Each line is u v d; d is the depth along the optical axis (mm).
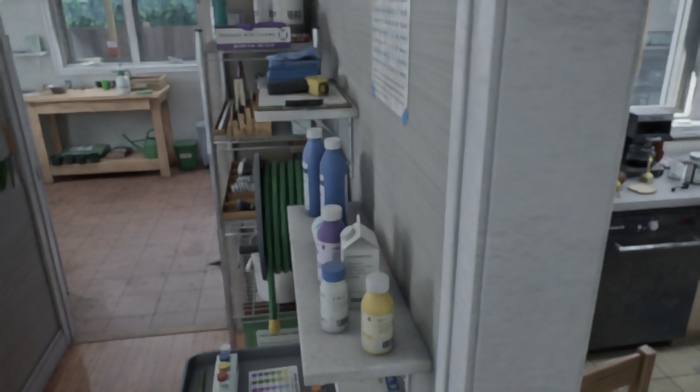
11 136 2270
